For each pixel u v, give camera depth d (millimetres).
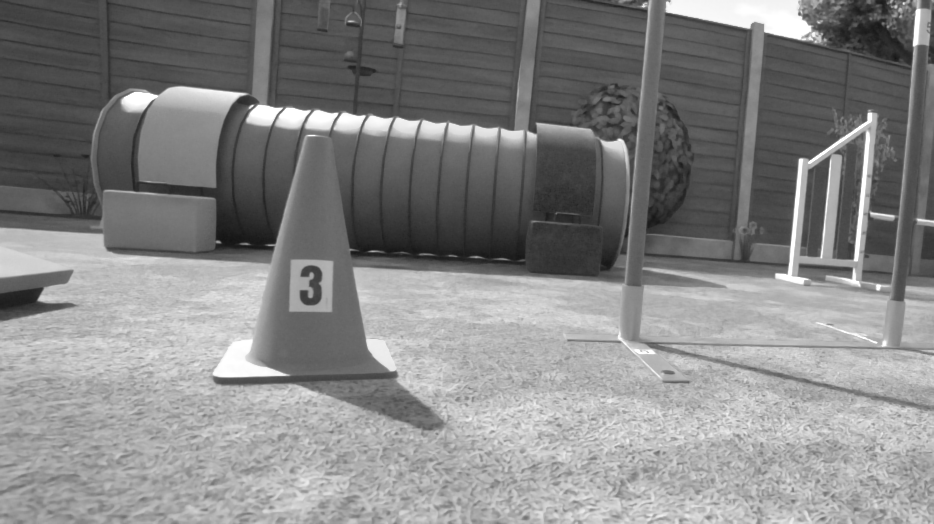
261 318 715
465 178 2379
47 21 3472
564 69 4452
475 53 4249
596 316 1393
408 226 2372
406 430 569
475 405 669
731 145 4918
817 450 623
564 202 2480
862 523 460
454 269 2190
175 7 3643
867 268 5427
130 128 2024
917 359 1193
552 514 436
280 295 707
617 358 979
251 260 1896
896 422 744
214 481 418
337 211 750
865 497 511
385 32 4045
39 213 3477
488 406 671
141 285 1223
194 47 3699
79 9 3506
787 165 5082
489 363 865
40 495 379
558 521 426
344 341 744
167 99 2084
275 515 383
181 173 2042
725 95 4849
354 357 758
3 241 1827
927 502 507
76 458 432
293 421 554
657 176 4308
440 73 4192
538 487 479
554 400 720
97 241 2080
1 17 3416
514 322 1218
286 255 713
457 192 2378
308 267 716
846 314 1865
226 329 898
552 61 4415
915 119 1261
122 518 359
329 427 551
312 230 721
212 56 3739
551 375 834
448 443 549
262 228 2254
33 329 792
